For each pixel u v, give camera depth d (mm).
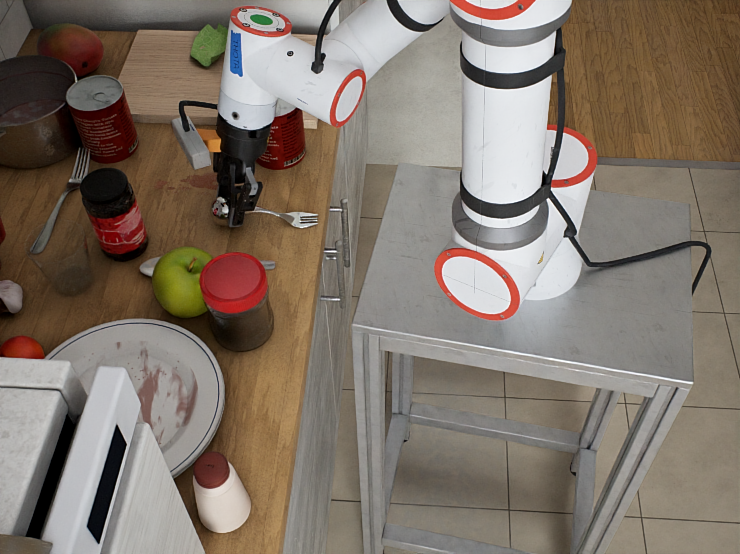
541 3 746
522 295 1013
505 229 966
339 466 2017
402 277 1241
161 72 1499
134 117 1434
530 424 1926
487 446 2046
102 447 566
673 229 1295
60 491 544
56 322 1176
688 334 1171
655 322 1184
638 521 1923
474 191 944
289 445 1052
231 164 1201
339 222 1768
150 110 1433
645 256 1253
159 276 1115
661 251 1258
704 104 2843
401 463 2020
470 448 2044
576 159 1087
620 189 2593
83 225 1291
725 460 2016
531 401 2124
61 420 594
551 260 1170
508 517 1932
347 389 2152
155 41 1557
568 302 1208
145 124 1438
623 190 2591
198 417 1051
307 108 1075
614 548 1884
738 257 2416
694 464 2011
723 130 2759
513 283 992
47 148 1348
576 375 1167
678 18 3157
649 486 1976
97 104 1307
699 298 2324
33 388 594
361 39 1087
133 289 1211
